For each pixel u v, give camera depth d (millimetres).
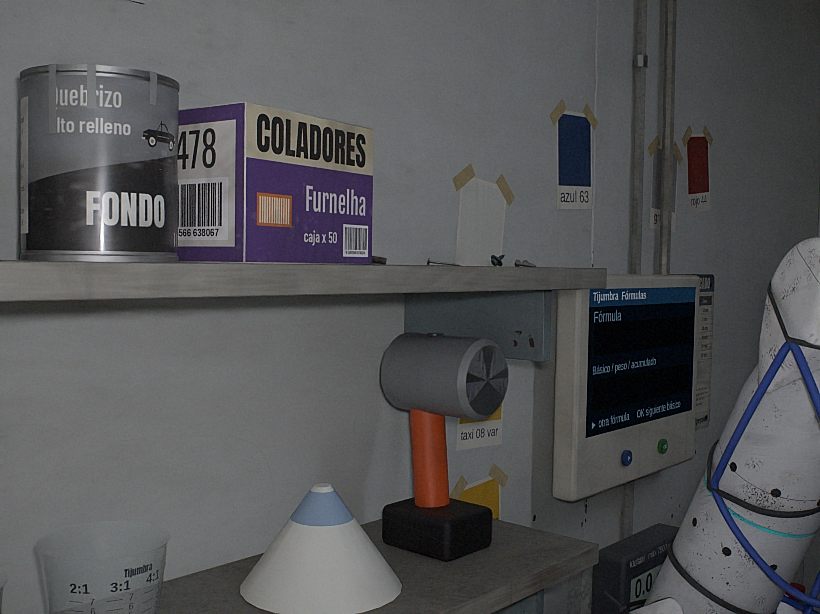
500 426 1241
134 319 810
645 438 1408
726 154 1778
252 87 897
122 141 602
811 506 725
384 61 1037
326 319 988
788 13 2007
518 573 882
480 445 1208
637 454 1390
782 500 723
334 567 785
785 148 2026
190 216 702
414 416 955
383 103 1039
